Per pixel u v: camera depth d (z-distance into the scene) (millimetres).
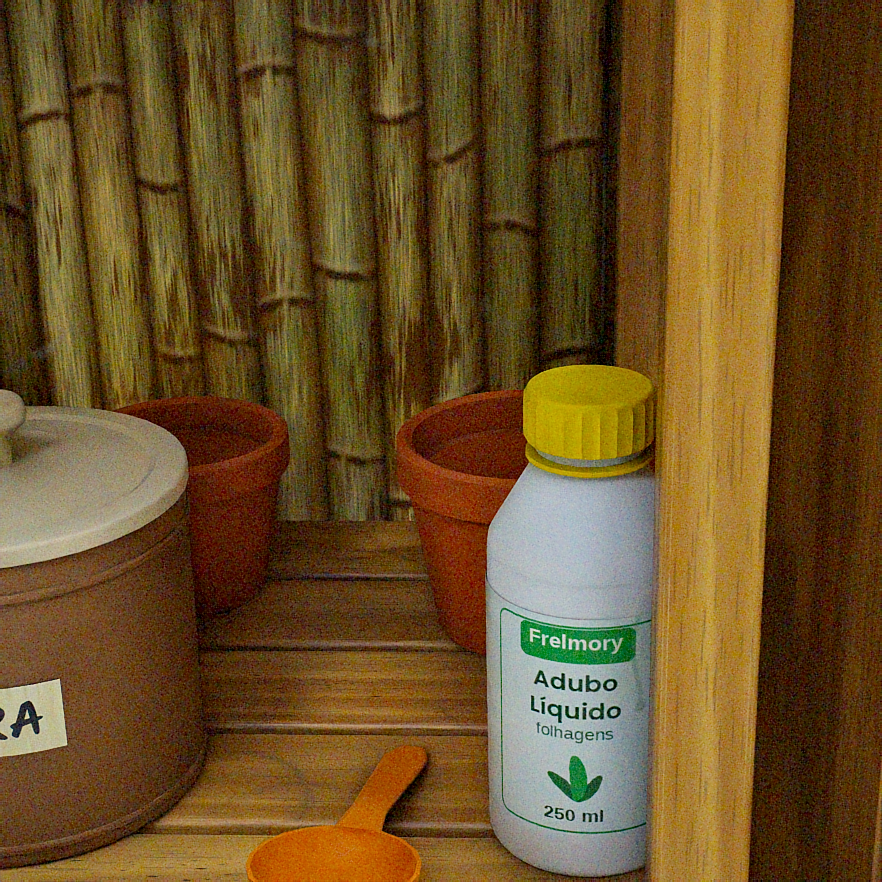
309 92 742
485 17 726
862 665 508
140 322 785
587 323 774
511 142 745
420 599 710
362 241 765
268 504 696
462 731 619
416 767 581
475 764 594
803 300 623
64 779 536
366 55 735
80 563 515
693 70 409
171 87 744
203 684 649
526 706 515
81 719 532
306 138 750
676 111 413
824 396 576
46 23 737
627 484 499
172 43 737
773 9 403
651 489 505
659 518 455
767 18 403
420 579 734
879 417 482
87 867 543
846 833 536
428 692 640
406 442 652
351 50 734
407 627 688
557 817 523
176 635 558
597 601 495
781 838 682
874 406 490
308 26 732
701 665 467
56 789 536
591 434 489
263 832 566
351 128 747
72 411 605
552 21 726
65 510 526
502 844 550
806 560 615
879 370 482
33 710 523
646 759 519
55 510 526
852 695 525
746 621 462
